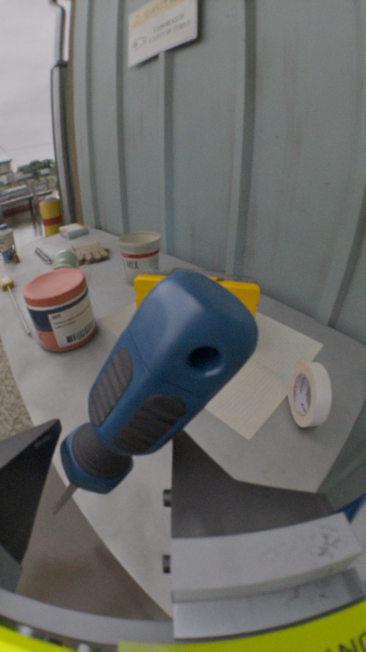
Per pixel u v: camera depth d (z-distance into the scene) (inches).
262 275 26.93
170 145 27.34
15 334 20.87
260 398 15.82
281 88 15.33
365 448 23.25
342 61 10.43
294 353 19.28
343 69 10.85
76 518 33.16
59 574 24.51
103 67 27.92
